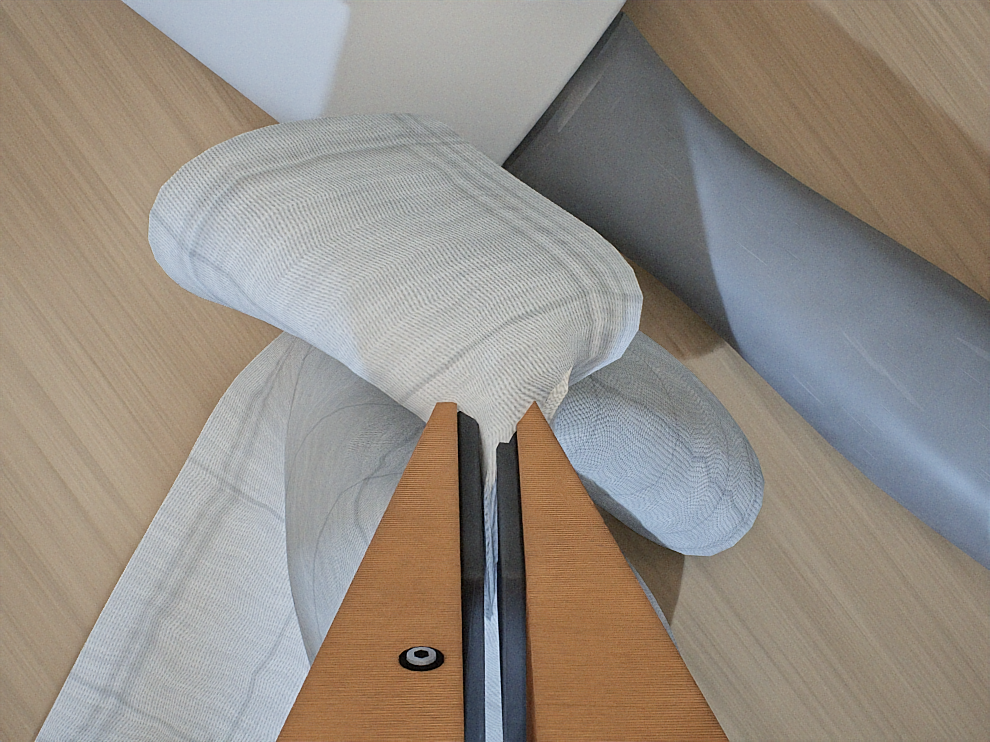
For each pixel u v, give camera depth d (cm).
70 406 42.1
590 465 31.7
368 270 28.4
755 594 42.2
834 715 42.1
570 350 27.9
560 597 24.1
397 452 32.6
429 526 25.2
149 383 42.2
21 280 42.3
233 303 30.1
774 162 42.9
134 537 42.0
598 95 38.9
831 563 42.3
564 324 28.0
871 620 42.3
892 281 40.0
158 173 42.6
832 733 42.1
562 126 38.8
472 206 29.5
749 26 43.1
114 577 41.9
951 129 43.1
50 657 41.7
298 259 28.8
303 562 33.0
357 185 29.6
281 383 41.0
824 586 42.3
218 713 41.6
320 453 34.3
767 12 43.2
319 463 34.0
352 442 33.6
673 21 43.1
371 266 28.4
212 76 42.8
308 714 22.4
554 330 27.8
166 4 38.4
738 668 42.1
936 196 43.0
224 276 29.5
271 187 29.5
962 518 40.3
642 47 39.6
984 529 40.3
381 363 27.9
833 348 39.7
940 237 42.9
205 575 41.8
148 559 41.8
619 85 39.1
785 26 43.2
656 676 22.9
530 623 23.7
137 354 42.3
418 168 30.2
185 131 42.7
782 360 40.0
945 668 42.2
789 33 43.2
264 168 29.8
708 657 42.1
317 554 32.1
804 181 42.9
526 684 25.0
